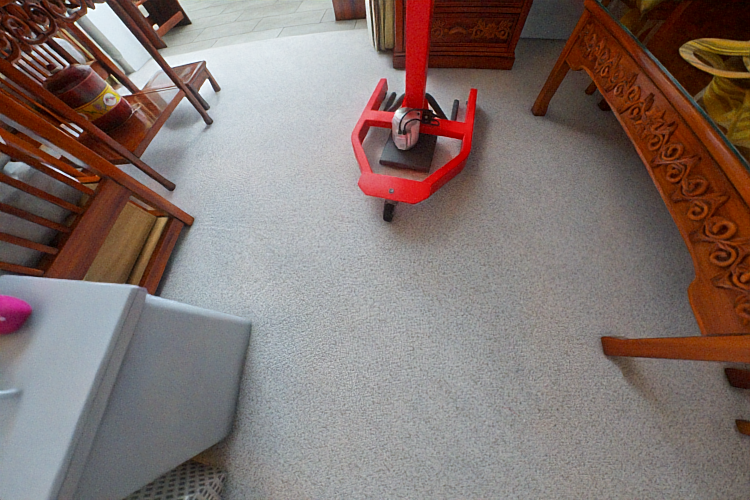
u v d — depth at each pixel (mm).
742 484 394
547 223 698
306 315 643
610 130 848
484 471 463
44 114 775
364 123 829
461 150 761
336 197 796
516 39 934
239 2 1892
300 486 476
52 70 630
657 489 411
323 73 1152
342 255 707
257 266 715
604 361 527
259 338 625
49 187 437
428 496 453
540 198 737
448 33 952
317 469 489
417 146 817
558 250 659
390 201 685
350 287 666
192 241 778
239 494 474
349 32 1353
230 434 528
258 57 1321
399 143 746
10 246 383
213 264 732
